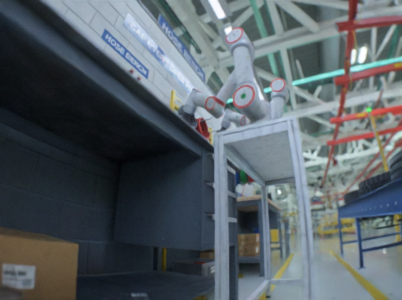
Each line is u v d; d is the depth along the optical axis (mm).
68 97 672
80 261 997
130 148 1106
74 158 1115
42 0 335
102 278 984
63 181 1022
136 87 646
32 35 353
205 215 956
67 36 438
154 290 888
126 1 1742
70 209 1026
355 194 2401
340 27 2932
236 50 1059
